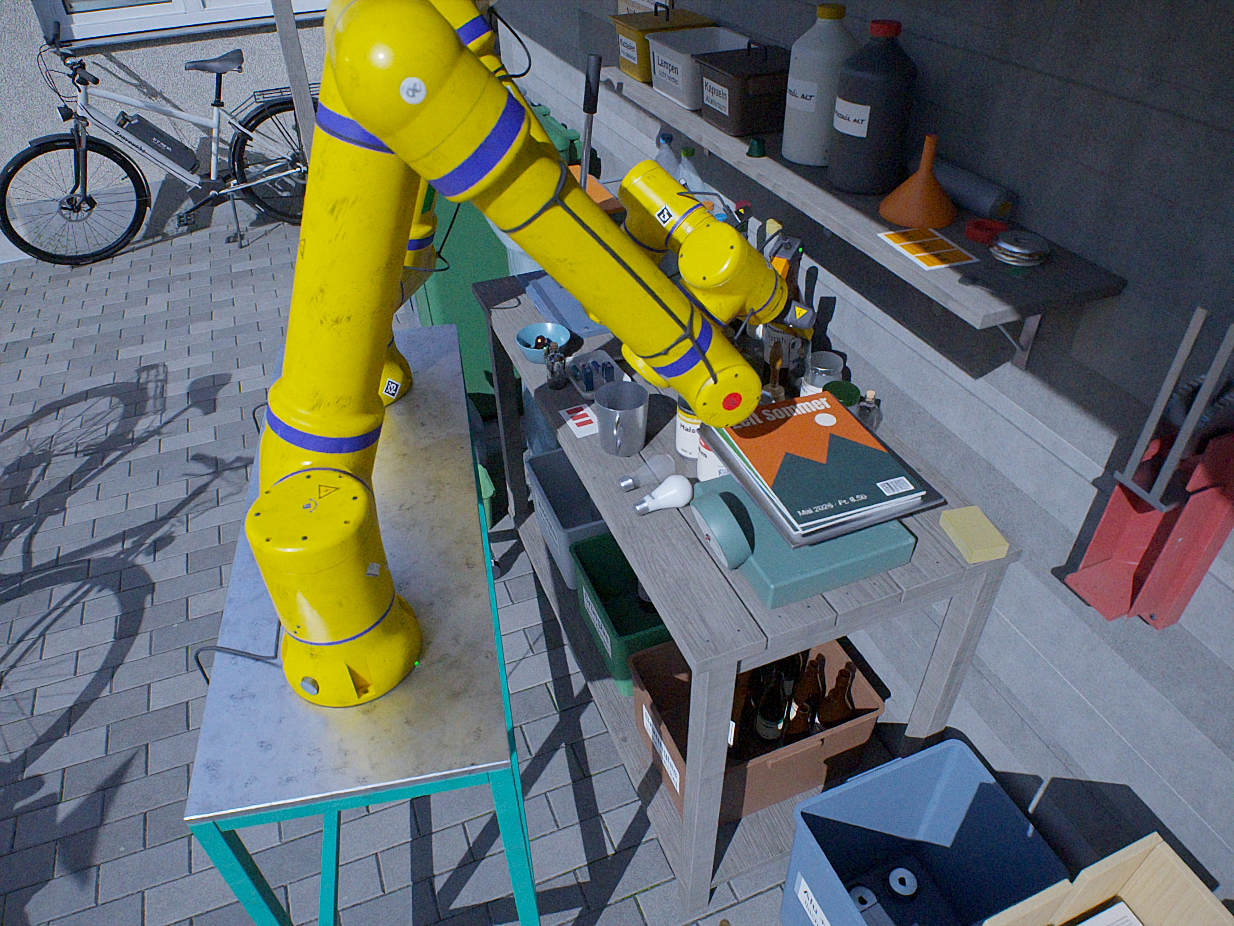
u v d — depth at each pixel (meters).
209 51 4.206
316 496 1.075
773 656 1.298
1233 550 1.017
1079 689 1.324
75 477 2.944
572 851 1.859
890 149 1.254
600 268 0.974
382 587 1.124
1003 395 1.328
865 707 1.800
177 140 4.145
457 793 1.975
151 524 2.740
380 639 1.150
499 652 2.045
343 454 1.148
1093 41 1.024
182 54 4.168
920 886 1.756
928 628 1.678
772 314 1.320
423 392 1.772
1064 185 1.121
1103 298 1.068
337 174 0.952
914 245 1.148
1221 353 0.844
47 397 3.362
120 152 4.075
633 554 1.372
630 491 1.496
